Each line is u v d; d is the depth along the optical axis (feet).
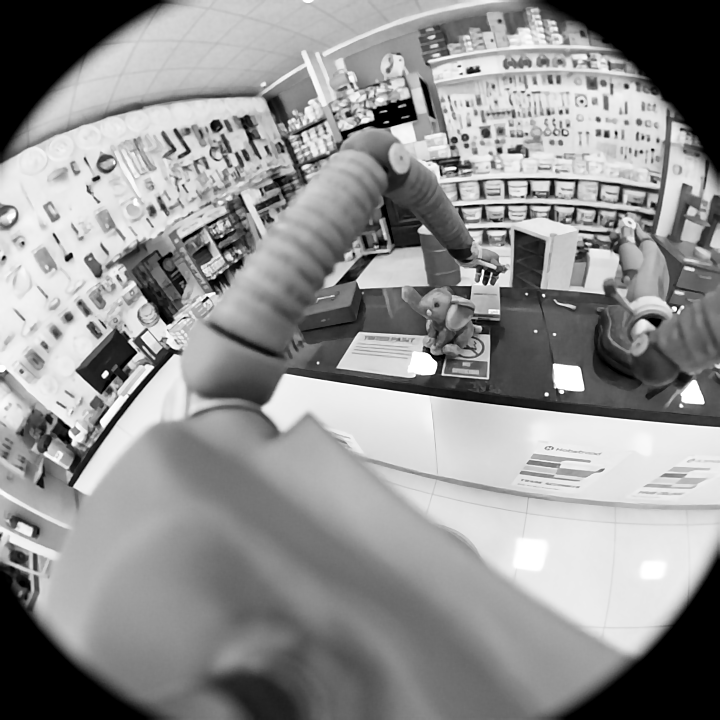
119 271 7.211
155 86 5.181
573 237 5.061
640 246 0.793
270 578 0.245
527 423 2.295
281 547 0.283
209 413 0.675
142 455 0.361
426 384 2.453
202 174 8.940
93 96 3.228
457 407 2.608
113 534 0.241
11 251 3.244
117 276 7.024
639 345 0.681
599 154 7.173
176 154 7.935
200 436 0.586
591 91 5.189
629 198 5.269
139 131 5.944
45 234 4.253
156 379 5.432
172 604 0.222
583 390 1.753
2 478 3.343
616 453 1.936
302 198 0.813
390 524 0.458
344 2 4.030
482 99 8.822
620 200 6.071
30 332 4.394
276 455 0.671
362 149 0.846
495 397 2.092
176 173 7.976
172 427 0.523
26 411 8.320
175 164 7.761
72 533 0.259
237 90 9.528
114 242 6.841
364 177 0.842
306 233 0.802
